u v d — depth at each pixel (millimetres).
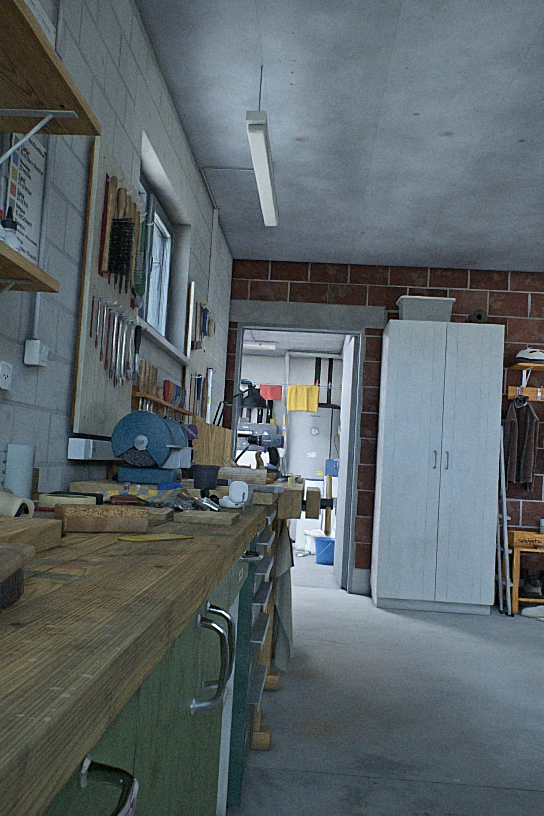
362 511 5969
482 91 3223
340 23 2788
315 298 6102
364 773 2475
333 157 4008
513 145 3732
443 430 5418
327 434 9446
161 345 3417
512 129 3560
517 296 6014
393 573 5371
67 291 2173
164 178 3469
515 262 5779
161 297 4025
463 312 6029
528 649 4388
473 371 5434
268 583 2572
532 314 5997
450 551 5359
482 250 5519
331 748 2676
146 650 521
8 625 490
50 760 329
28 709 335
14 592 564
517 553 5528
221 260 5474
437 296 6048
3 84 1354
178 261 4137
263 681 2403
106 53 2424
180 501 1555
